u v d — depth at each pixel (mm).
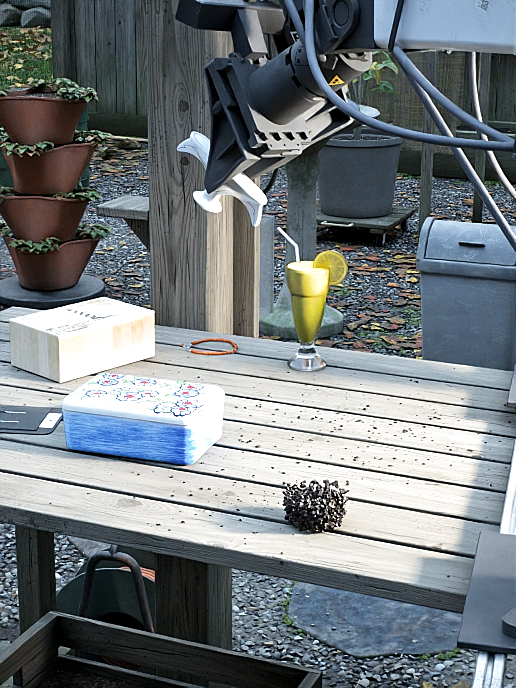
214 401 1420
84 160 4941
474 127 1024
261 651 2615
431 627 2702
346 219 5920
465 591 1133
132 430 1391
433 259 3981
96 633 1857
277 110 1256
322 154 5912
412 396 1600
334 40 1160
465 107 7954
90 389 1433
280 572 1192
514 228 3972
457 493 1328
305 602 2797
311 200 4561
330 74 1213
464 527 1253
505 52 1043
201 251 1832
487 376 1674
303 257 4602
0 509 1295
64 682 1855
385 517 1273
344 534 1245
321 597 2818
